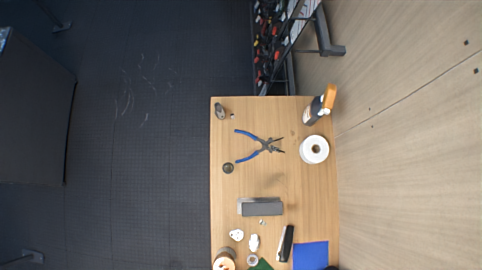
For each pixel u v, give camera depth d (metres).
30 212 1.679
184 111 1.892
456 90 0.313
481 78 0.259
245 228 0.855
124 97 1.918
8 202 1.689
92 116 1.882
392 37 0.500
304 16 0.892
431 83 0.382
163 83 1.945
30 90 1.312
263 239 0.846
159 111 1.891
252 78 1.956
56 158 1.627
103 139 1.838
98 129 1.857
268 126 0.940
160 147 1.828
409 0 0.403
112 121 1.872
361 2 0.623
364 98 0.677
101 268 1.603
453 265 0.296
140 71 1.971
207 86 1.939
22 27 2.144
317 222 0.859
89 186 1.752
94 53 2.020
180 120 1.876
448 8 0.301
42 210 1.689
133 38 2.048
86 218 1.693
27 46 1.232
